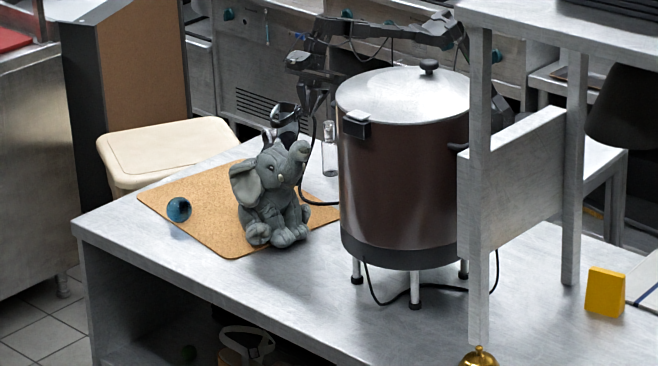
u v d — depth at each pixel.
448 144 2.778
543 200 2.890
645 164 4.794
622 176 3.740
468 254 2.771
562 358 2.770
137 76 5.090
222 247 3.215
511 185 2.789
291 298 3.011
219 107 5.794
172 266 3.156
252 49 5.544
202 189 3.485
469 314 2.797
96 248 3.430
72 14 5.180
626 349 2.791
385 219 2.849
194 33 5.820
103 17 4.850
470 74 2.581
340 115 2.842
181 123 4.795
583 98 2.837
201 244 3.242
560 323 2.883
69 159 4.632
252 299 3.014
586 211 4.817
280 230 3.191
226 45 5.647
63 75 4.522
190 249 3.223
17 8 4.558
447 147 2.781
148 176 4.445
